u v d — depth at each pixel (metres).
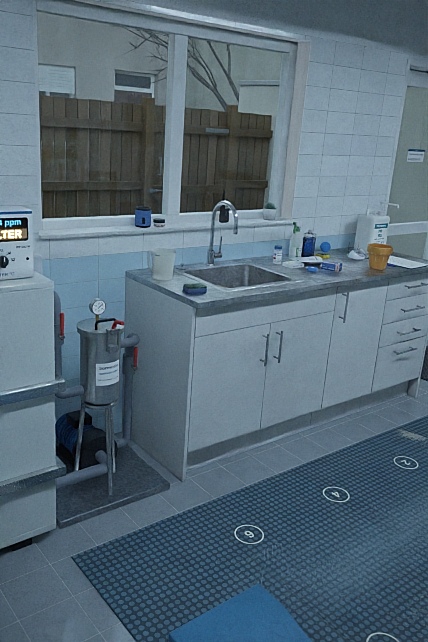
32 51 2.556
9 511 2.357
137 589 2.287
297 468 3.159
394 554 2.575
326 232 3.977
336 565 2.485
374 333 3.611
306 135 3.627
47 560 2.411
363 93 3.819
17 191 2.680
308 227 3.861
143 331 3.071
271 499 2.884
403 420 3.781
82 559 2.419
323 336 3.328
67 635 2.079
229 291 2.880
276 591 2.326
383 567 2.495
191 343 2.764
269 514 2.773
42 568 2.368
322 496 2.936
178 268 3.217
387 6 3.732
